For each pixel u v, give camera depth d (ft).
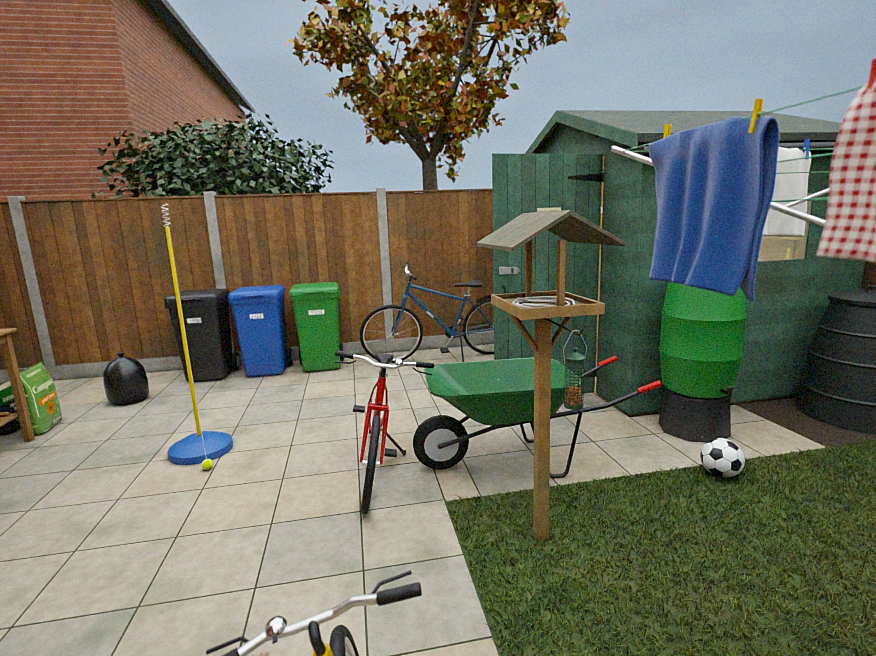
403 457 10.113
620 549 7.098
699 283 4.048
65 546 7.628
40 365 12.452
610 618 5.823
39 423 11.883
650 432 10.843
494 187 11.252
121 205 15.727
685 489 8.573
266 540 7.600
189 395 14.410
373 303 17.920
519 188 11.447
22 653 5.697
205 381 15.683
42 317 15.920
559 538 7.358
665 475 9.054
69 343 16.262
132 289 16.300
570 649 5.489
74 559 7.313
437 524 7.833
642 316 11.216
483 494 8.641
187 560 7.198
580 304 6.480
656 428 11.033
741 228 3.843
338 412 12.675
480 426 11.490
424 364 8.513
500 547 7.238
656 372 11.598
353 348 18.094
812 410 11.272
